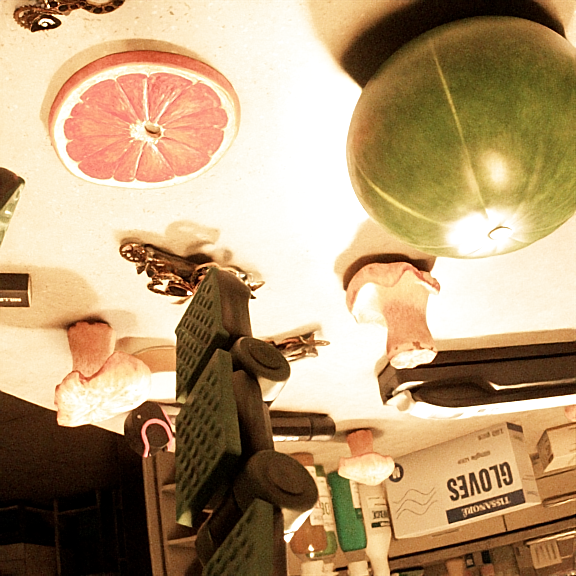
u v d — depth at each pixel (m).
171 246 0.384
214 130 0.296
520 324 0.601
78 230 0.351
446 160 0.234
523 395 0.643
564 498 2.283
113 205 0.338
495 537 2.327
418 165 0.239
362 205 0.280
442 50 0.231
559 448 1.030
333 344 0.564
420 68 0.233
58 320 0.438
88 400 0.427
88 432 3.187
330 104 0.302
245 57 0.266
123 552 4.233
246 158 0.326
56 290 0.403
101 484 4.212
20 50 0.234
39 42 0.233
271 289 0.455
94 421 0.453
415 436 0.921
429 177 0.240
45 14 0.209
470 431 0.957
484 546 2.290
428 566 2.706
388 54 0.279
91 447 3.424
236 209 0.363
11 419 2.849
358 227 0.403
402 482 1.010
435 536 2.374
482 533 2.328
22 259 0.364
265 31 0.255
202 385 0.150
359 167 0.260
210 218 0.366
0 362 0.480
